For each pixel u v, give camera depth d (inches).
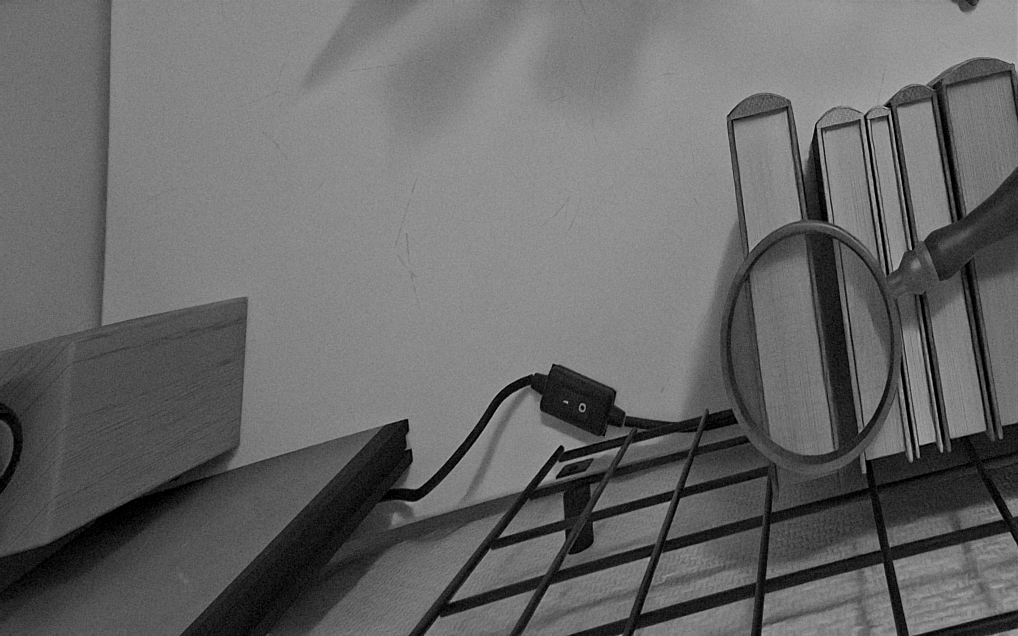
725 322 11.69
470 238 20.08
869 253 11.73
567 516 16.28
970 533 11.00
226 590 14.23
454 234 20.10
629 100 20.65
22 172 18.77
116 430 16.34
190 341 18.10
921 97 12.92
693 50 20.87
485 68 20.80
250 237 20.12
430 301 19.83
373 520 19.03
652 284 19.88
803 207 12.39
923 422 12.12
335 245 20.07
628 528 16.74
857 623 11.37
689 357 19.59
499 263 19.98
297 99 20.68
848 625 11.37
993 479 14.91
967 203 12.63
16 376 15.54
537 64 20.82
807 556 13.63
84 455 15.73
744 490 17.22
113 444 16.27
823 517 14.97
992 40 20.89
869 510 14.81
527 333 19.69
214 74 20.80
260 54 20.88
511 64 20.82
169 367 17.55
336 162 20.41
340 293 19.88
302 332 19.73
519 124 20.55
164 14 21.07
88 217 20.05
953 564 12.31
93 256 20.06
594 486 19.92
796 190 12.55
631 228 20.11
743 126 12.72
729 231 20.09
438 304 19.82
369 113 20.62
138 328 16.90
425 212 20.19
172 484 19.22
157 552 16.33
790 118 12.62
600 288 19.86
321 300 19.85
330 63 20.84
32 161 19.00
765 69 20.78
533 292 19.85
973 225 11.68
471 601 12.67
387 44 20.92
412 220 20.16
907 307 12.40
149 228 20.17
